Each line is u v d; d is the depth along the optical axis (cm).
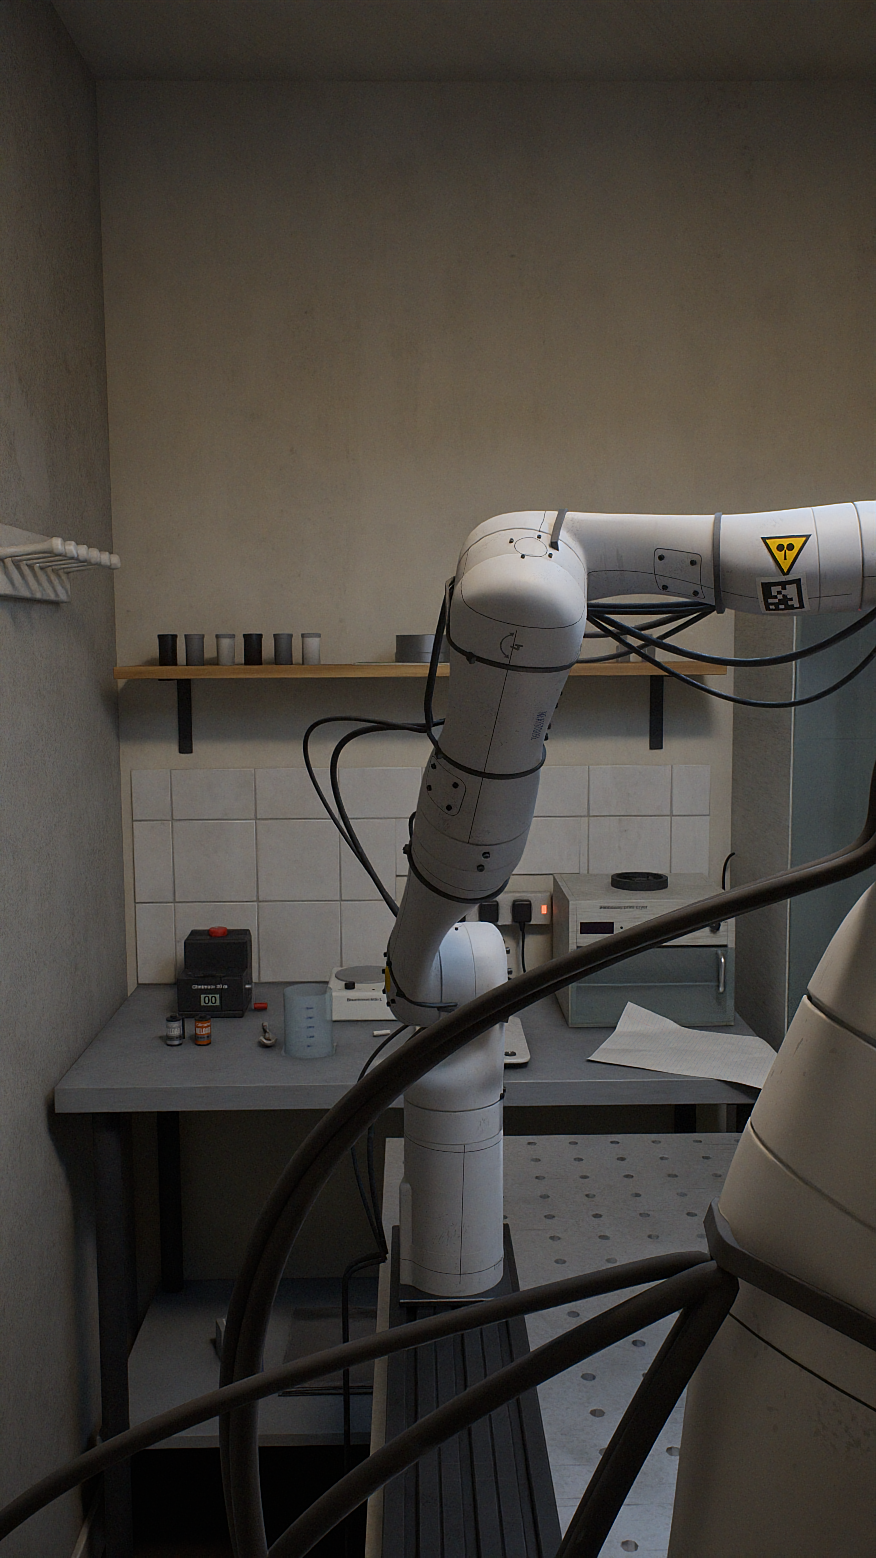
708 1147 158.6
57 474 191.4
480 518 226.6
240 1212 239.3
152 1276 240.2
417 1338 24.4
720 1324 24.1
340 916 233.3
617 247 222.2
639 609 90.1
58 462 192.0
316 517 226.0
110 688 223.1
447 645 213.0
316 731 230.0
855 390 225.5
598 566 87.0
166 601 227.1
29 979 175.3
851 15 197.4
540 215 221.4
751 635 217.6
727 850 233.7
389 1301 122.0
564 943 210.8
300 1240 240.1
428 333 223.1
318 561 226.9
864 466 226.9
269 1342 215.8
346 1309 118.4
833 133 220.9
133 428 223.8
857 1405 22.9
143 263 221.0
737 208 221.9
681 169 221.0
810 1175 24.4
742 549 81.4
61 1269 190.1
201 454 224.5
